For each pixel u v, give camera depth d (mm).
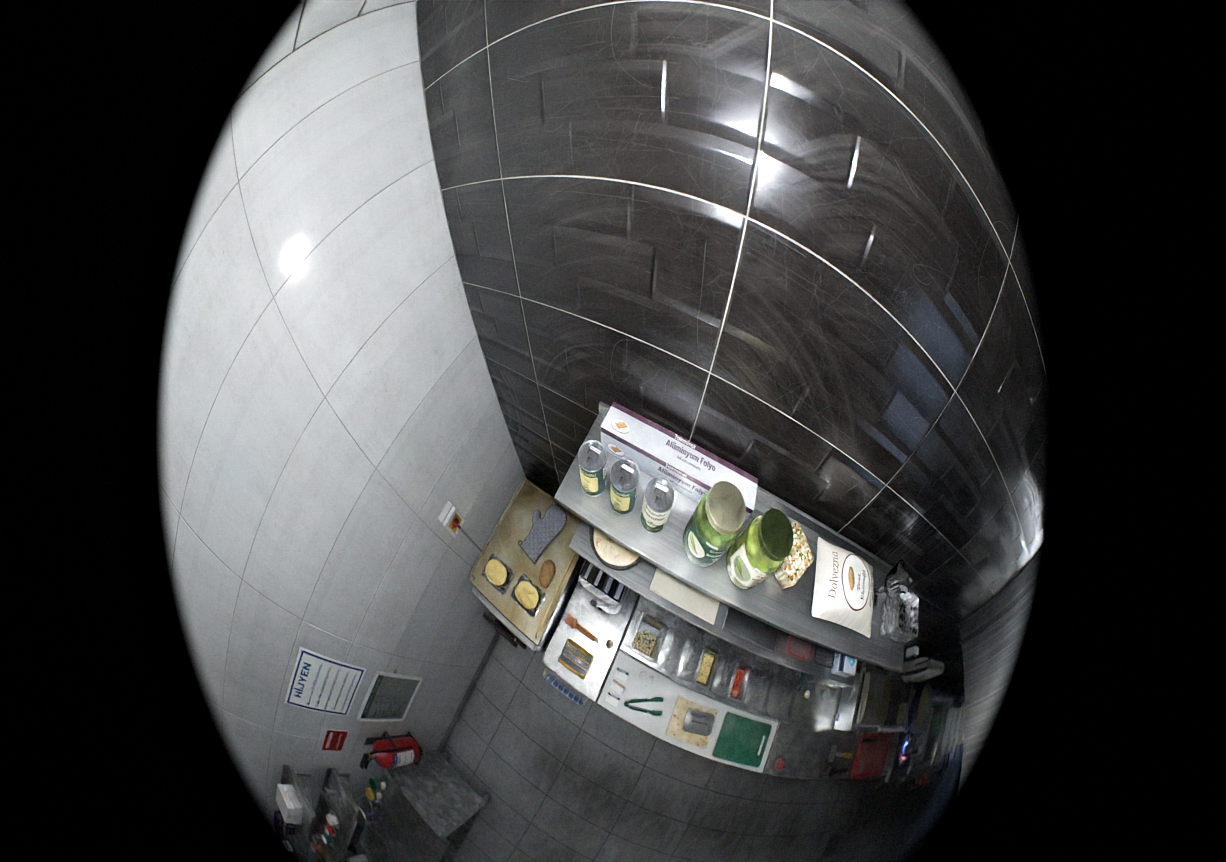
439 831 595
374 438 686
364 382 603
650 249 498
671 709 1094
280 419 329
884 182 161
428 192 588
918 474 338
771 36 141
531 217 575
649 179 408
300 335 350
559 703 1743
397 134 396
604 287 612
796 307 397
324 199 286
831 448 503
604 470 692
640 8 193
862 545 576
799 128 215
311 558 464
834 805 754
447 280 799
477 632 1649
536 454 1432
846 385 402
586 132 391
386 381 685
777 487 680
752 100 231
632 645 1267
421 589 1044
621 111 342
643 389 752
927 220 122
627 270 554
